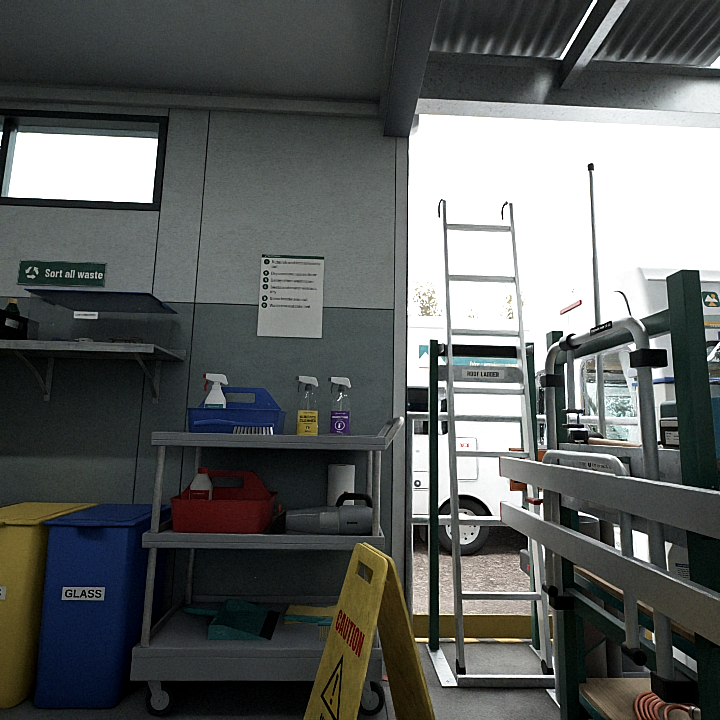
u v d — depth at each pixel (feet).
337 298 7.106
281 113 7.513
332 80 7.232
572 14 7.344
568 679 4.578
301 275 7.120
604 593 4.337
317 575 6.499
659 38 7.786
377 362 6.984
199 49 6.696
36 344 5.642
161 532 5.322
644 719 4.147
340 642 3.873
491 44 7.984
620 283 9.403
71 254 7.039
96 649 4.976
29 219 7.094
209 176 7.317
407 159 7.531
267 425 5.317
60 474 6.560
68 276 6.970
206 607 6.068
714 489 2.593
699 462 2.966
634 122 8.135
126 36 6.501
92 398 6.734
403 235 7.302
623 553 3.264
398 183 7.430
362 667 3.442
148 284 7.019
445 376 6.961
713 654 2.804
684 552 3.546
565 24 7.533
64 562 5.074
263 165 7.382
